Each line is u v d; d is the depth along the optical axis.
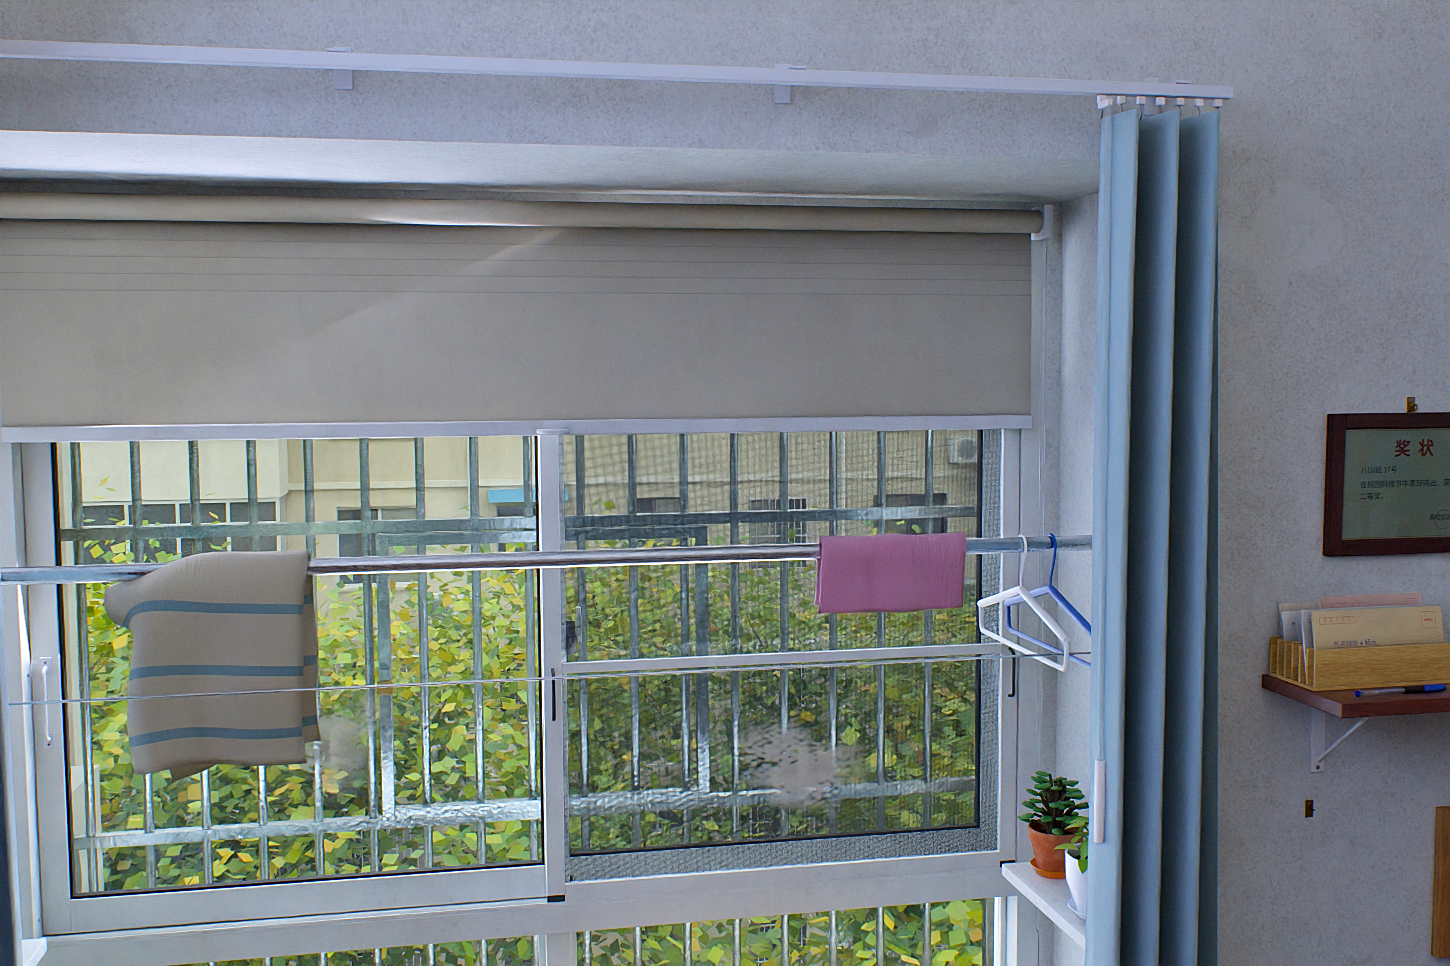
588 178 2.184
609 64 1.782
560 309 2.332
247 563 1.927
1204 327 1.903
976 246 2.470
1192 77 2.038
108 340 2.199
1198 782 1.937
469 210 2.253
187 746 1.910
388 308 2.278
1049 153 2.004
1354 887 2.191
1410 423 2.129
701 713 2.473
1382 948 2.210
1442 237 2.137
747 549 2.074
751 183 2.252
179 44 1.769
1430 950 2.227
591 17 1.865
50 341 2.183
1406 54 2.102
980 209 2.432
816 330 2.419
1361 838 2.187
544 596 2.396
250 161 1.994
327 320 2.261
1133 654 1.990
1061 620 2.562
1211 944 2.054
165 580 1.898
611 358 2.354
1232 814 2.140
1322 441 2.123
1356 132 2.095
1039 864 2.421
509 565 2.007
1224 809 2.137
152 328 2.210
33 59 1.737
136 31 1.758
